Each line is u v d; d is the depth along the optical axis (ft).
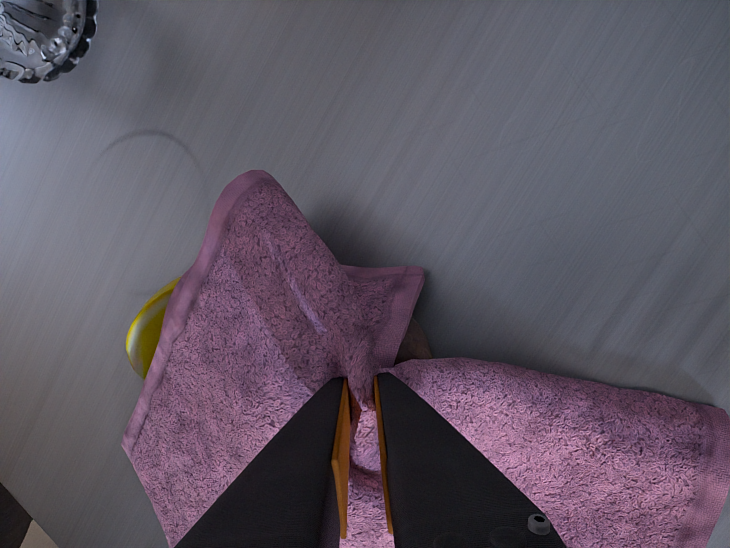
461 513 0.207
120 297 0.776
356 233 0.649
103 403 0.785
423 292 0.619
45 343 0.829
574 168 0.563
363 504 0.430
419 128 0.623
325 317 0.465
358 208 0.648
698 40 0.523
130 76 0.776
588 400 0.519
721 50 0.516
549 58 0.573
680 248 0.527
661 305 0.533
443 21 0.615
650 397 0.522
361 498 0.430
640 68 0.542
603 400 0.522
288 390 0.467
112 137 0.786
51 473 0.822
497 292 0.590
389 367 0.509
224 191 0.522
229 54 0.716
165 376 0.621
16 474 0.850
